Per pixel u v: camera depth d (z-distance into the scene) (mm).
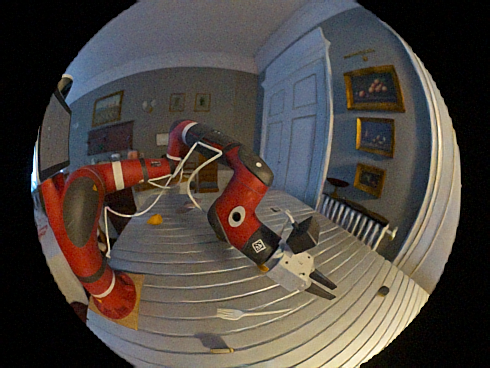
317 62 926
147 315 160
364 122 674
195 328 175
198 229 621
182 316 201
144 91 1873
